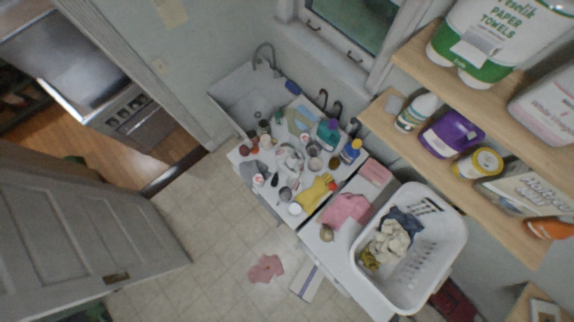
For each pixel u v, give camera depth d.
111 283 1.135
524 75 0.583
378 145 1.390
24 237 0.938
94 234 1.281
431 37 0.583
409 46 0.611
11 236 0.888
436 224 1.109
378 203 1.264
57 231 1.092
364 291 1.117
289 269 2.034
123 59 1.113
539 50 0.437
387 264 1.155
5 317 0.696
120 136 2.006
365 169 1.252
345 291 1.319
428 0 0.633
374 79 1.016
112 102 1.730
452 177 0.841
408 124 0.835
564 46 0.501
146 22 1.082
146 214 1.965
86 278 1.039
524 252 0.754
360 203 1.245
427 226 1.166
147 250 1.616
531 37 0.416
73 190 1.395
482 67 0.513
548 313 1.061
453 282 1.917
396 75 0.923
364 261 1.102
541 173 0.507
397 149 0.877
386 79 0.979
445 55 0.556
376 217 0.975
